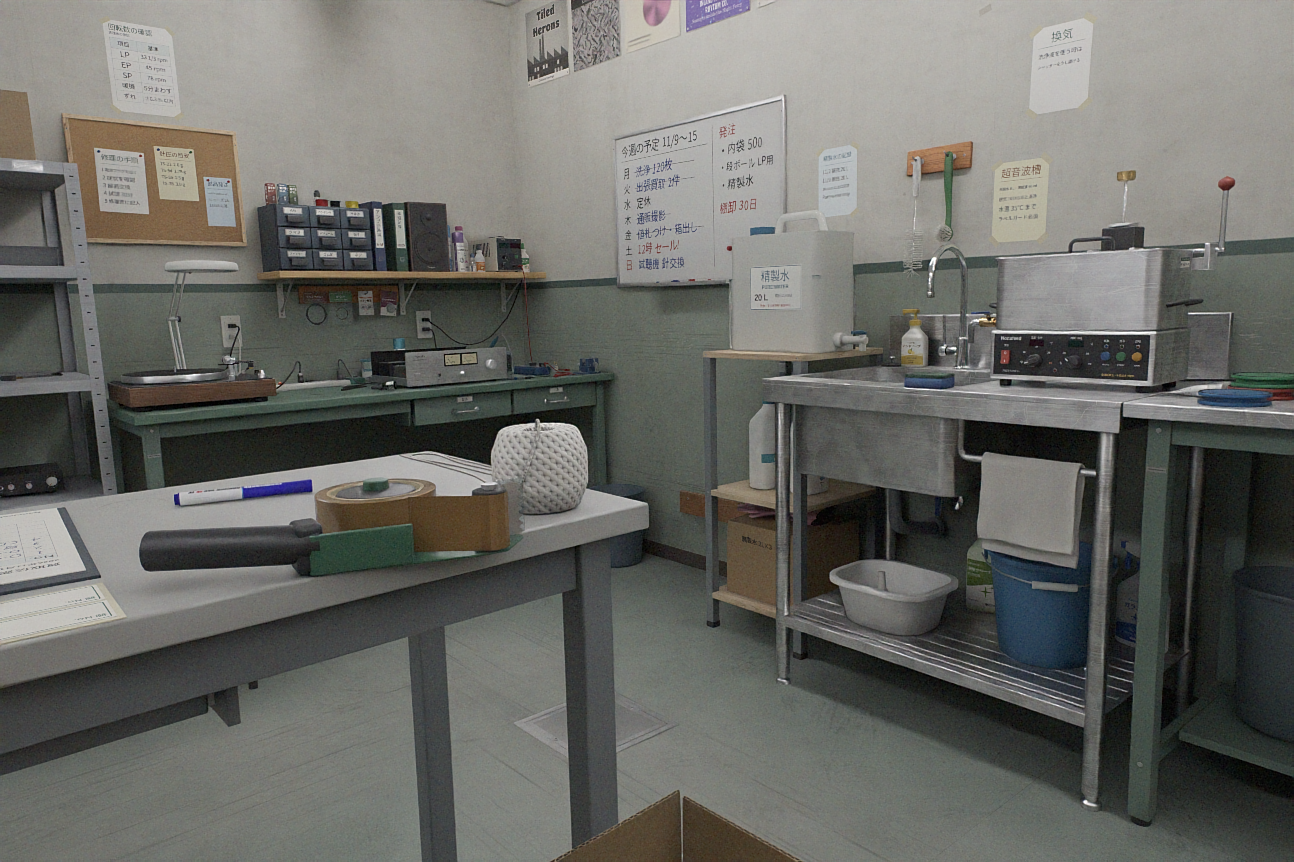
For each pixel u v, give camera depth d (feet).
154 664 2.222
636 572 11.484
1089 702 5.955
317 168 11.740
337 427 12.243
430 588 2.703
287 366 11.726
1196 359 6.869
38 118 9.770
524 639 9.295
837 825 5.922
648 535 12.287
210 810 6.306
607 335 12.459
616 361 12.375
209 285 11.021
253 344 11.422
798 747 6.945
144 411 8.929
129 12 10.226
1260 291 6.604
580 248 12.695
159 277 10.658
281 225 10.770
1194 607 6.961
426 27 12.544
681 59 10.759
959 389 6.458
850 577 8.003
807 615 7.915
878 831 5.849
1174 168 6.930
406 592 2.651
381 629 2.610
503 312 13.795
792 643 9.016
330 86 11.753
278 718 7.670
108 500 3.350
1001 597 6.887
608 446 12.738
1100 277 6.034
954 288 8.412
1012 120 7.824
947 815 6.014
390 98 12.297
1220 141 6.687
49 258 8.899
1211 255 6.106
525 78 13.219
